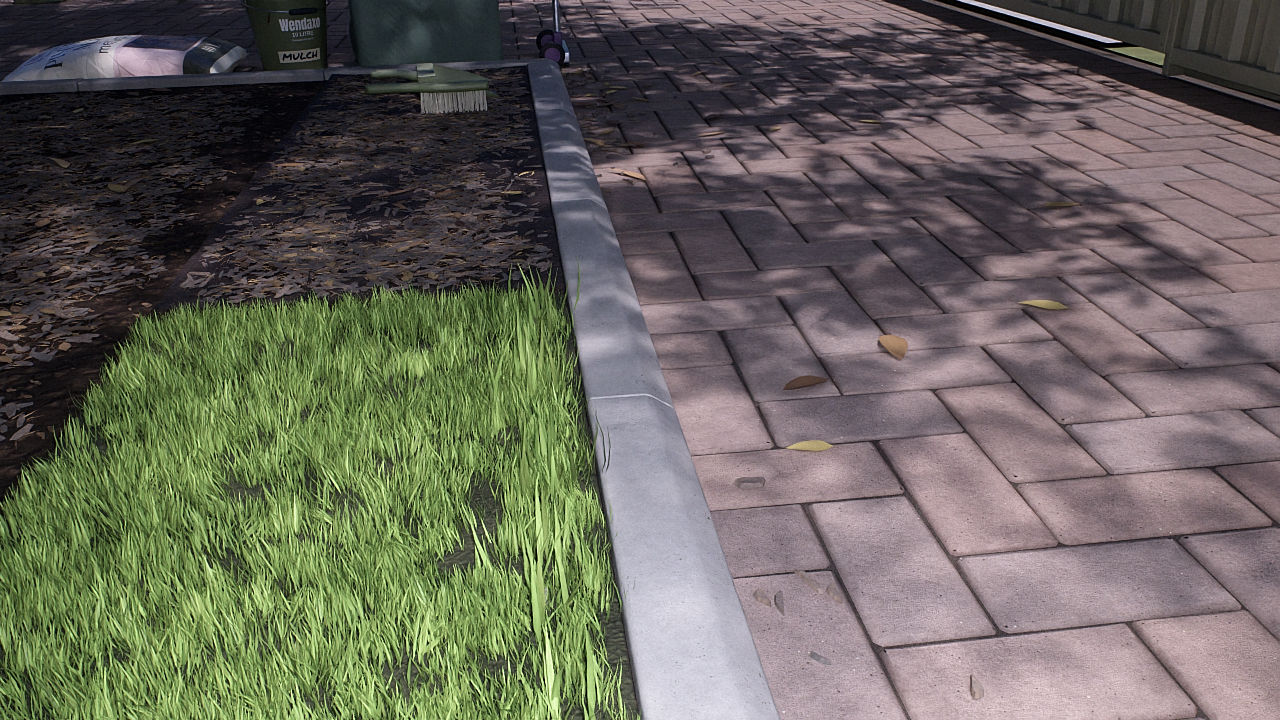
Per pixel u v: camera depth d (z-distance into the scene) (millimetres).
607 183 2233
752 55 3671
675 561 906
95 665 826
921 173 2246
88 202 2022
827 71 3350
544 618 832
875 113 2783
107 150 2404
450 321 1422
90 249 1770
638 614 843
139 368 1271
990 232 1887
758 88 3135
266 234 1766
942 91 3027
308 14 3370
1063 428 1247
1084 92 2972
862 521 1075
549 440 995
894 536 1050
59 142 2485
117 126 2640
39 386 1304
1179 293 1607
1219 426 1232
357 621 867
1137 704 833
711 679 774
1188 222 1913
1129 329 1499
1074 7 3700
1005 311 1559
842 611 945
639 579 884
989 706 836
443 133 2411
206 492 1032
